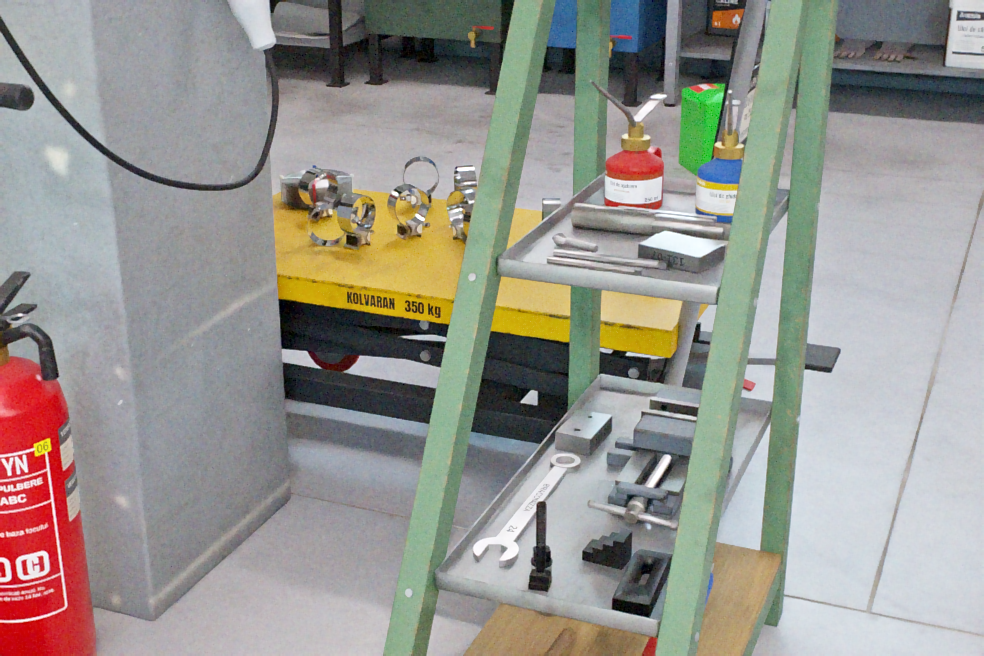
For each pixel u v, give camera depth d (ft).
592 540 5.148
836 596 6.770
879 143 15.189
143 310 6.103
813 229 5.810
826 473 7.969
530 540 5.228
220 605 6.696
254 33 6.086
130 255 5.957
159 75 5.987
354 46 18.231
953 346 9.753
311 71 18.931
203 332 6.621
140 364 6.138
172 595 6.669
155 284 6.163
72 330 6.109
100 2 5.557
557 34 16.928
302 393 7.710
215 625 6.538
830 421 8.614
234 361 6.933
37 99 5.743
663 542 5.214
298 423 8.588
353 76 18.613
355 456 8.169
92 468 6.353
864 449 8.254
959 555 7.127
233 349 6.911
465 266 5.048
